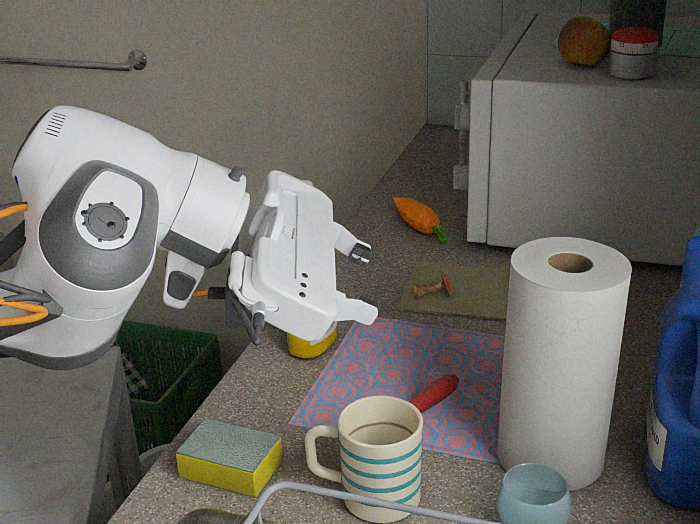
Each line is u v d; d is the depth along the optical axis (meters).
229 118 2.099
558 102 1.253
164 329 2.398
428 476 0.940
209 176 0.763
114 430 1.172
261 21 1.968
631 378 1.083
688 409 0.855
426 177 1.674
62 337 0.729
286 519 0.891
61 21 2.128
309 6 1.918
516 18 1.785
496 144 1.308
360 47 1.922
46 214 0.678
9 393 1.168
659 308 1.225
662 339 0.868
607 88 1.224
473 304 1.243
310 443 0.890
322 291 0.758
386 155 2.014
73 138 0.723
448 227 1.478
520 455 0.912
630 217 1.293
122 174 0.710
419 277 1.319
